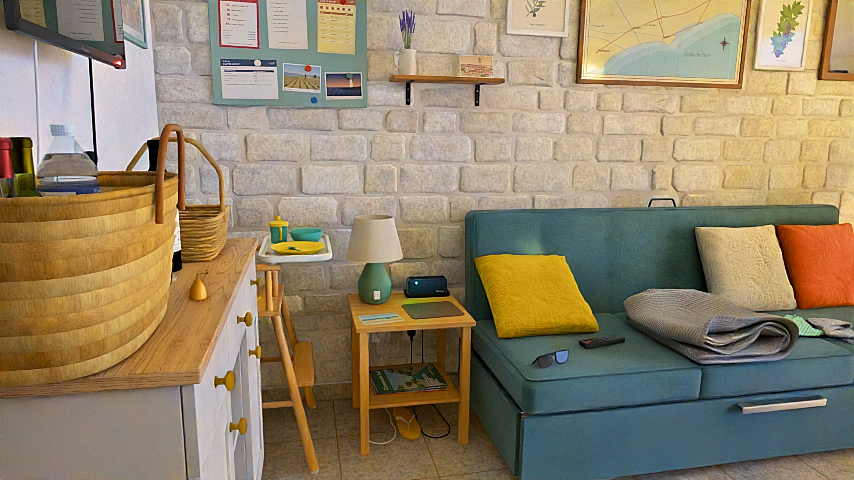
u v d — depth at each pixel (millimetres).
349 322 2496
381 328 2006
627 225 2496
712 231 2480
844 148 2877
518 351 1979
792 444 2041
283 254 1960
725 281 2427
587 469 1873
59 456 768
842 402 2054
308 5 2213
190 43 2169
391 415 2402
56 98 1300
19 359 691
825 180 2896
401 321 2066
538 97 2498
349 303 2281
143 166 1983
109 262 718
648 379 1850
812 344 2088
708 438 1955
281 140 2295
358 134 2364
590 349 2016
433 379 2290
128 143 1822
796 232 2560
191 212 1660
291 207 2348
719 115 2703
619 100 2575
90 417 768
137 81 1940
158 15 2120
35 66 990
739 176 2774
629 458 1900
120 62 1337
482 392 2198
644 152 2645
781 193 2850
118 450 784
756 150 2770
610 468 1892
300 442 2183
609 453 1880
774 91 2730
